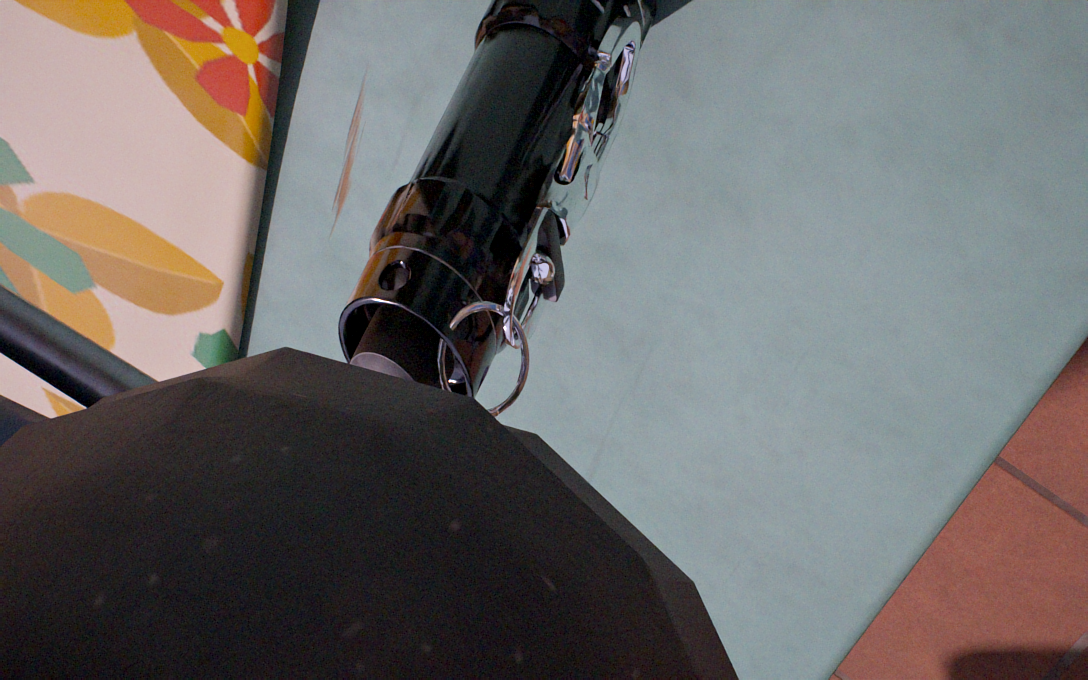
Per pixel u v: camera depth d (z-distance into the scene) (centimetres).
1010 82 24.5
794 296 28.4
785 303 28.6
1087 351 134.7
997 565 152.1
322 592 5.9
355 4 28.6
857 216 27.0
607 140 24.4
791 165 26.9
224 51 29.5
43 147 33.4
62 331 7.9
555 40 24.5
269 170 31.8
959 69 24.7
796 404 29.9
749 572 32.9
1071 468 142.2
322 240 32.4
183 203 32.8
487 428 6.9
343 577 6.0
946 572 155.2
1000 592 153.9
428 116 29.4
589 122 23.7
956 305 27.2
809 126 26.4
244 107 30.3
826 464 30.4
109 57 31.0
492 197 23.3
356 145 30.5
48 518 6.2
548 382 32.1
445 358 22.8
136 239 33.9
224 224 32.7
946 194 26.1
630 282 29.8
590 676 6.2
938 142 25.6
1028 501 146.2
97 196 33.6
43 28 31.3
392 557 6.1
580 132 23.7
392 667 5.8
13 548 6.2
